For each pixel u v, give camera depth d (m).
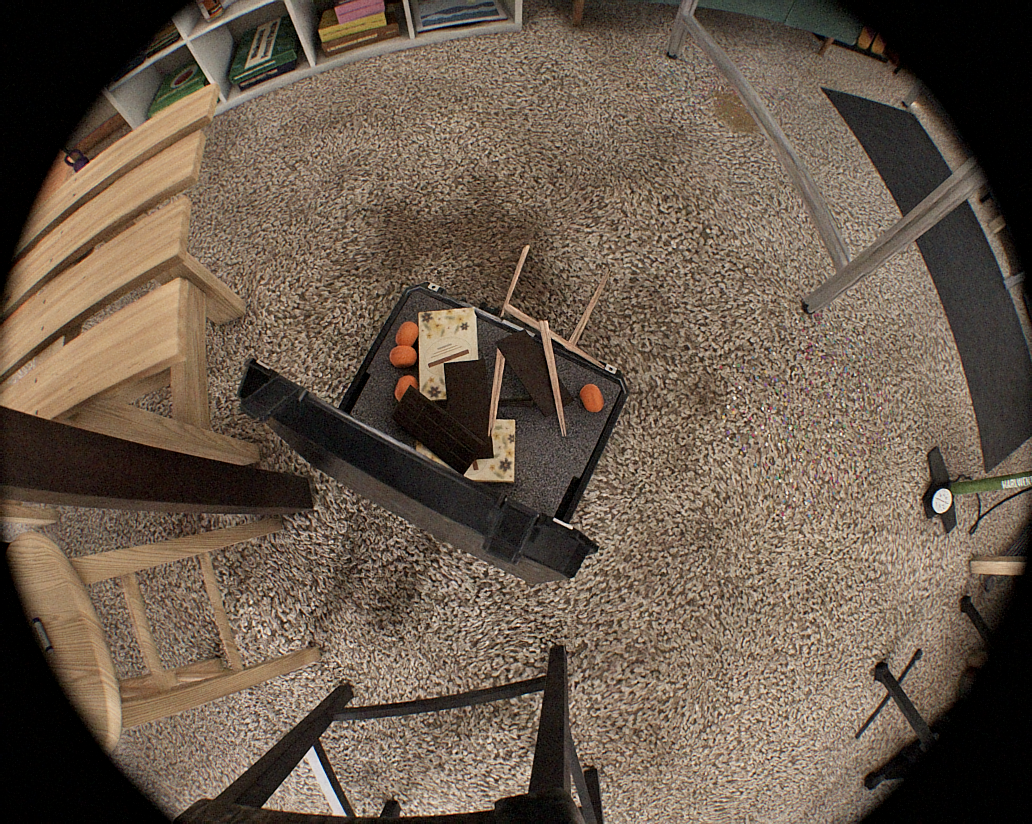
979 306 1.071
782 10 1.035
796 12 1.029
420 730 0.857
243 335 1.016
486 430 0.826
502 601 0.916
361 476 0.563
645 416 0.986
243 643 0.882
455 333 0.885
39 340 0.367
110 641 0.855
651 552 0.935
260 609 0.900
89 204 0.405
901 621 0.888
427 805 0.816
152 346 0.363
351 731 0.851
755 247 1.070
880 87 1.294
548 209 1.077
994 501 0.944
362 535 0.936
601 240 1.062
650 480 0.962
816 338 1.027
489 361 0.913
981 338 1.046
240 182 1.107
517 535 0.466
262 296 1.034
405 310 0.932
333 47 1.135
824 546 0.933
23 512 0.750
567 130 1.130
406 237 1.060
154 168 0.409
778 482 0.961
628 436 0.978
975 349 1.036
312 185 1.096
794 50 1.289
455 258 1.050
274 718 0.848
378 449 0.509
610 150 1.118
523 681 0.753
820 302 0.957
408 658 0.890
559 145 1.118
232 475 0.639
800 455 0.973
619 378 0.914
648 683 0.881
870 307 1.050
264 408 0.465
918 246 1.100
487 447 0.830
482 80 1.171
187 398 0.741
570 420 0.894
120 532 0.918
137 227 0.392
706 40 0.971
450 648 0.896
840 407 0.995
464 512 0.501
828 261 1.072
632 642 0.899
